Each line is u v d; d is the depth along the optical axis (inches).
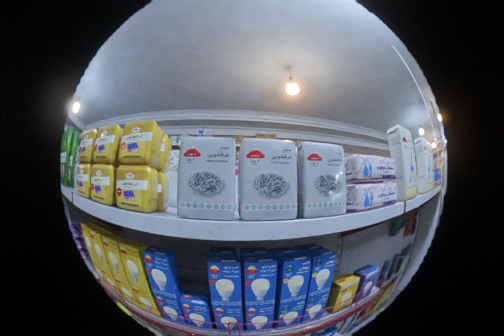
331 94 93.99
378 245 29.70
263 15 43.20
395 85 65.14
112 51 37.58
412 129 113.84
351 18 32.74
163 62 64.20
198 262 25.27
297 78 83.02
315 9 35.39
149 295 10.51
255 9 39.96
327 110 114.42
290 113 123.47
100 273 8.97
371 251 29.22
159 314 9.98
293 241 27.90
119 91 75.72
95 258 9.51
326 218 12.99
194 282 23.97
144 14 25.29
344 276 15.42
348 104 102.12
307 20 42.98
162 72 71.70
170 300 10.85
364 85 77.39
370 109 102.39
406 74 48.42
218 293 11.71
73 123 71.44
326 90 90.67
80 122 86.10
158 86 83.17
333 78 78.32
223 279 12.05
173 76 77.10
